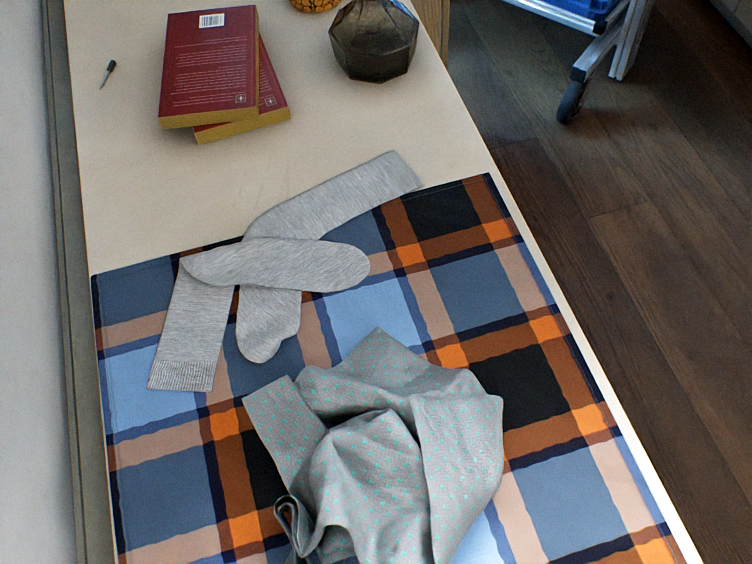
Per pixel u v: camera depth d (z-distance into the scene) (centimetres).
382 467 52.5
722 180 183.4
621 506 56.1
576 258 172.8
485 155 76.3
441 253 69.8
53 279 72.1
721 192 181.4
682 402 152.0
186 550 55.9
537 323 65.1
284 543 55.8
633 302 165.6
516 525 55.7
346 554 53.9
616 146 191.3
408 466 52.6
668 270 169.7
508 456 58.6
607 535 54.9
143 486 58.8
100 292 69.3
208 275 68.5
